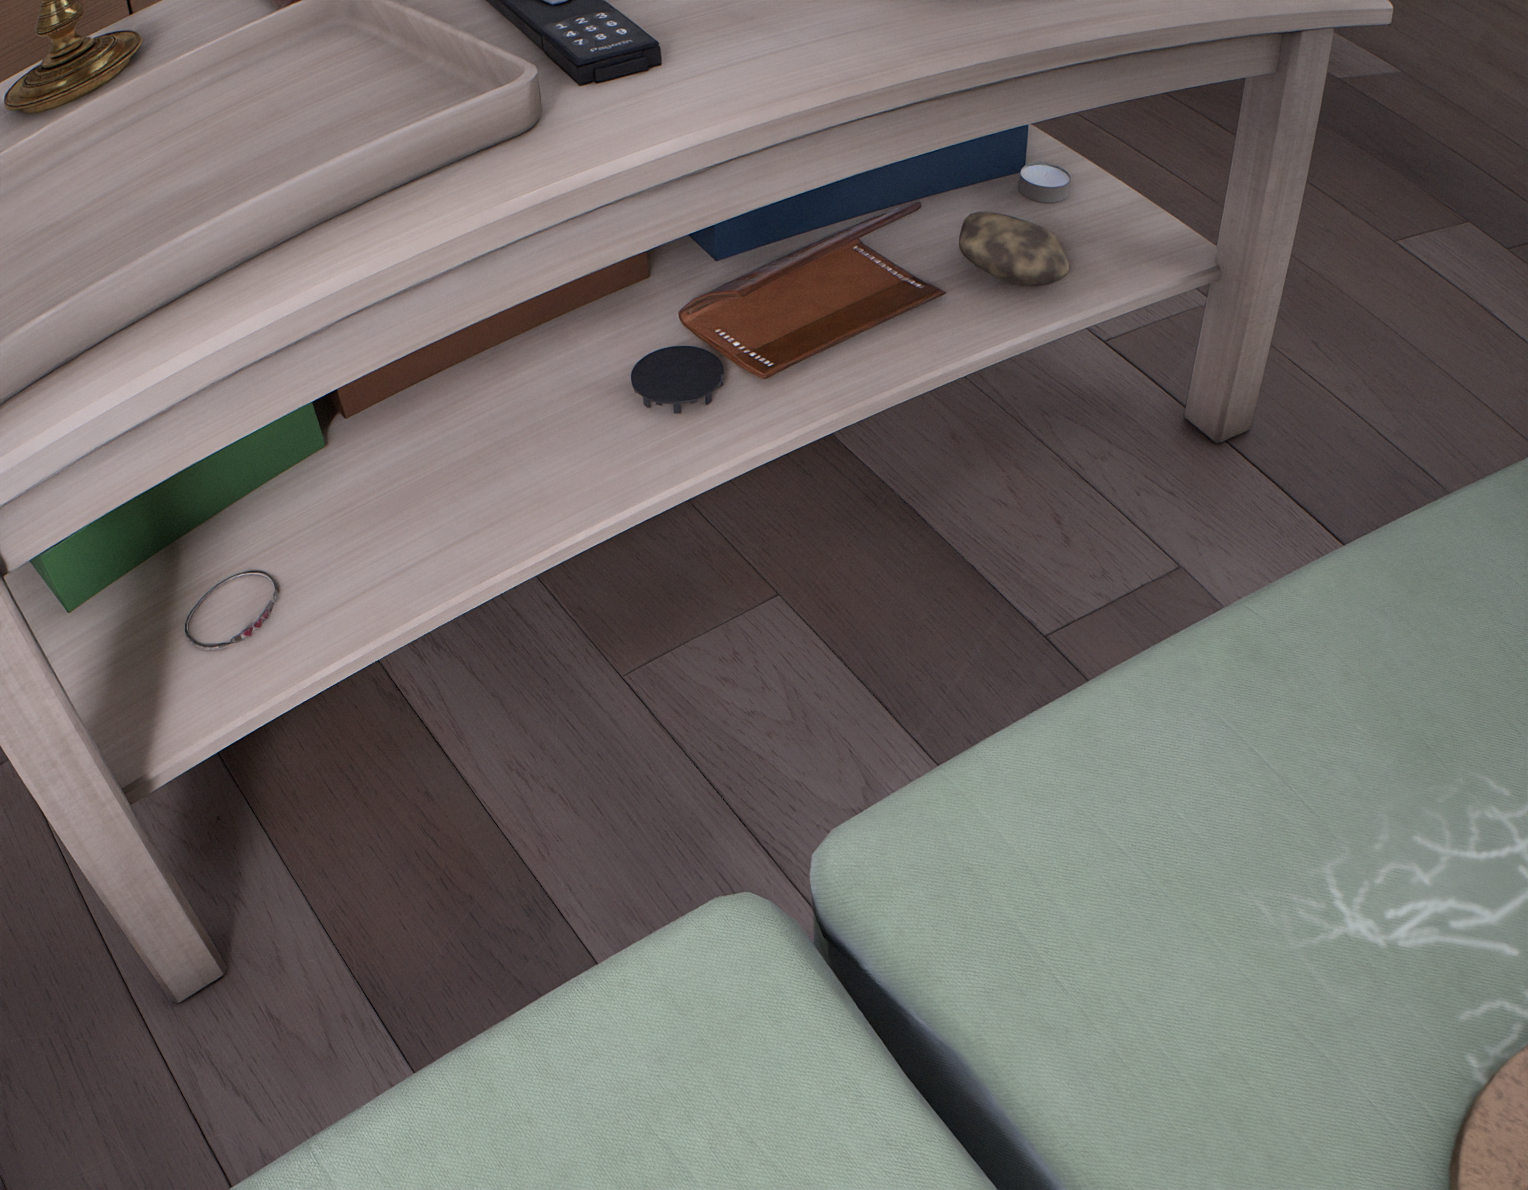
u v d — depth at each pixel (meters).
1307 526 1.150
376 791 1.055
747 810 1.045
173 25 0.781
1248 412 1.165
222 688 0.886
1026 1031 0.486
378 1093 0.970
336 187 0.627
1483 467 1.185
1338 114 1.427
